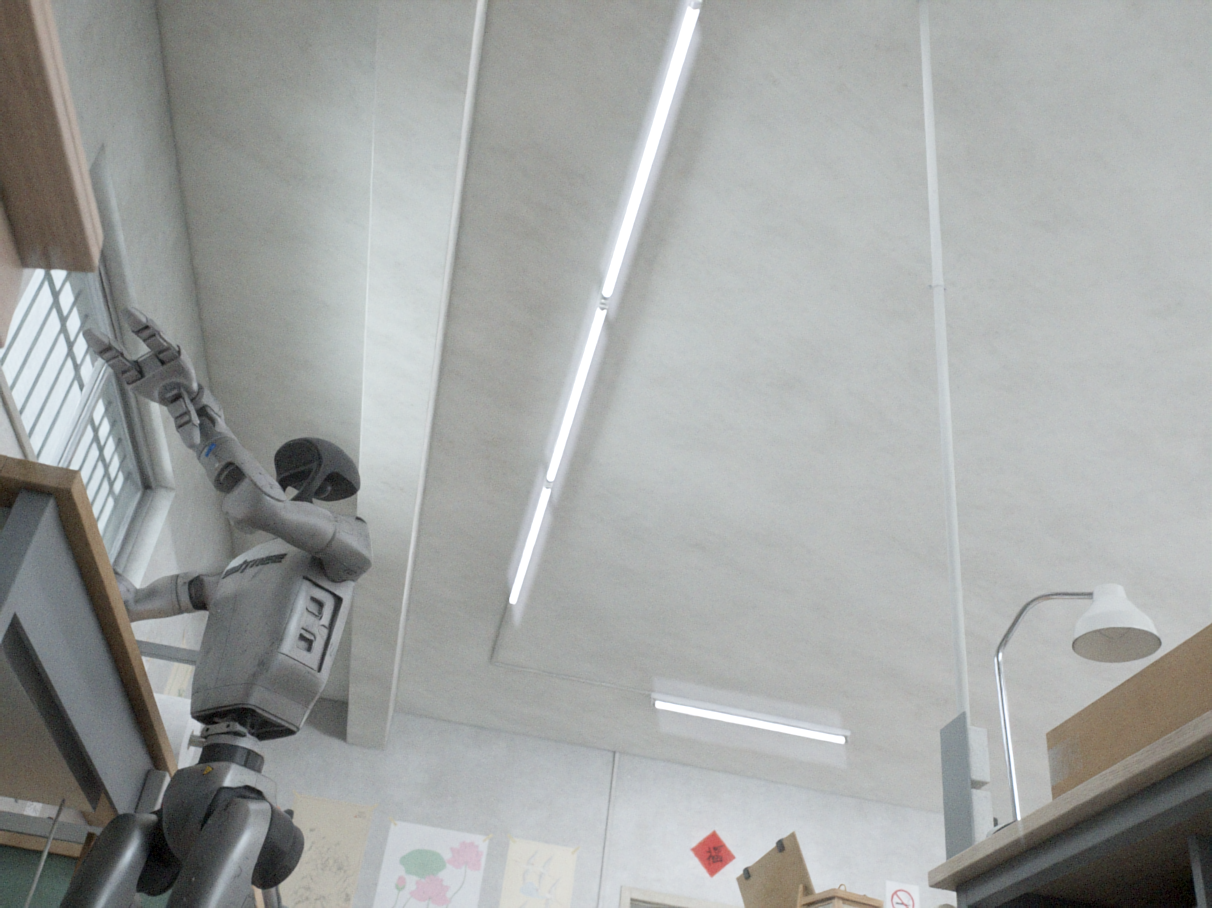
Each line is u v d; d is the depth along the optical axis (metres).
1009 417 4.308
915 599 5.514
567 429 4.577
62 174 0.631
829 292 3.876
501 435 4.798
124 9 3.039
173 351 1.614
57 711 1.465
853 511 4.953
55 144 0.614
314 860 6.962
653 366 4.306
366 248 3.968
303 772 7.222
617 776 7.583
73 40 2.767
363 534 1.746
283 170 3.718
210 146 3.671
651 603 5.877
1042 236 3.569
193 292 4.231
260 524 1.596
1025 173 3.380
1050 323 3.876
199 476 4.898
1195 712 1.270
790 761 7.432
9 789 1.687
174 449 4.419
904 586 5.426
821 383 4.272
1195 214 3.430
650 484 4.969
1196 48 2.988
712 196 3.589
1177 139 3.222
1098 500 4.674
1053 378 4.100
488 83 3.341
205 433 1.652
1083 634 1.753
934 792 7.570
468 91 3.078
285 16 3.238
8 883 2.397
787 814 7.666
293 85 3.433
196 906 1.404
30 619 1.176
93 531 1.244
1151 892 1.675
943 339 2.333
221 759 1.624
